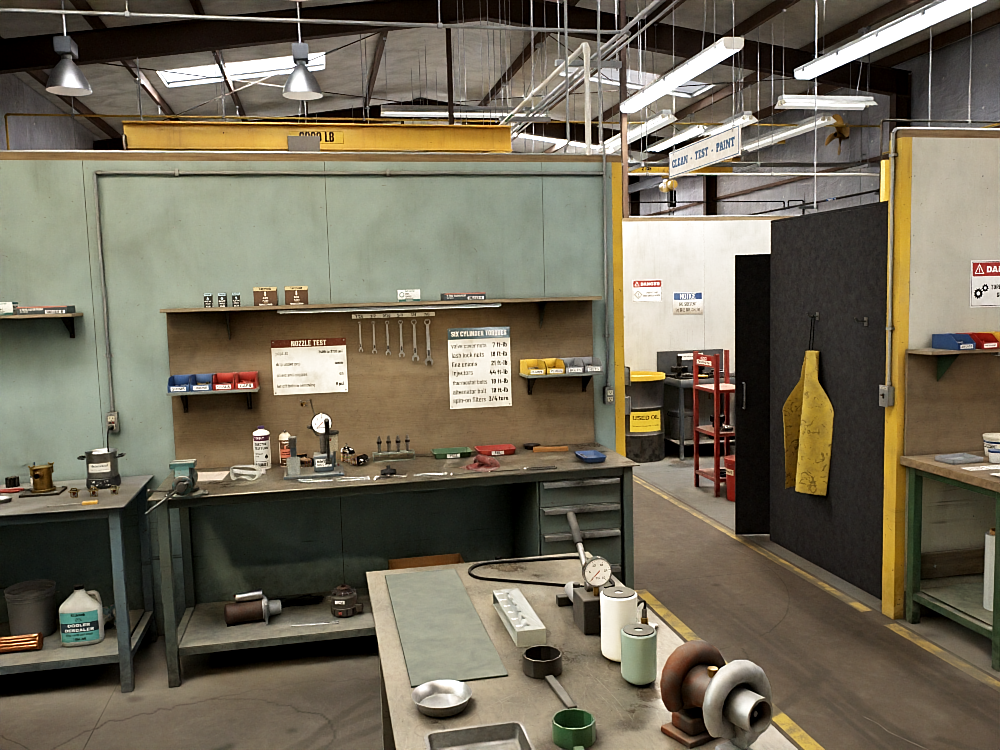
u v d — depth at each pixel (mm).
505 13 10914
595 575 2376
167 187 4550
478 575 2911
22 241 4430
